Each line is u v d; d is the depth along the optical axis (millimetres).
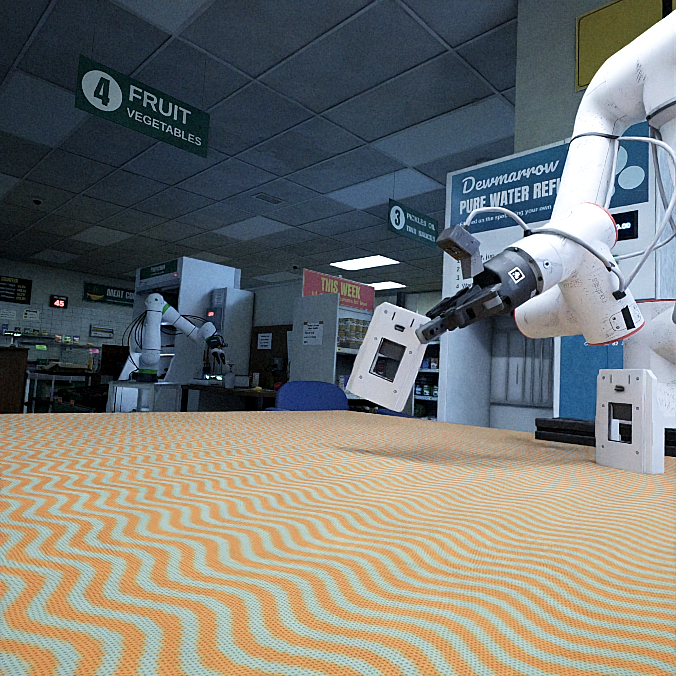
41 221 7368
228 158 4818
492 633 197
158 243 8297
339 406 2349
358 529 323
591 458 725
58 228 7699
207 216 6689
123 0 2795
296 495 405
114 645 173
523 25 2588
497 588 241
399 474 520
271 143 4461
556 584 249
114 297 11728
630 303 675
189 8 2830
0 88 3778
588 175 805
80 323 11190
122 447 592
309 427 941
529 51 2551
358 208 6022
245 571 244
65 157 5010
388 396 647
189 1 2776
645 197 1518
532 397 2058
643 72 734
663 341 806
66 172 5401
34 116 4185
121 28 3046
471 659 177
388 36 2986
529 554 292
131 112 2871
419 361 642
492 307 601
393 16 2819
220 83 3570
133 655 168
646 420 617
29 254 9733
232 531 304
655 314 831
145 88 2932
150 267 4926
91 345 8674
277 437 767
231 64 3347
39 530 286
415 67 3254
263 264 9443
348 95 3640
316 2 2745
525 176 1801
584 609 223
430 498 420
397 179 5087
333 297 3294
